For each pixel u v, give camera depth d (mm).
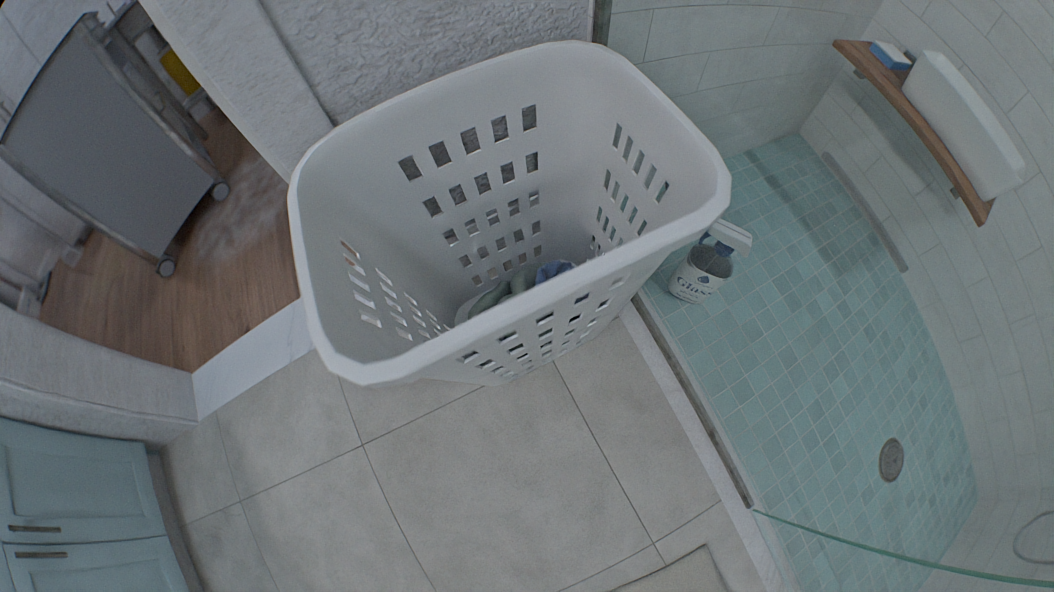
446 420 702
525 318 255
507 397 717
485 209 538
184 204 738
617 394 719
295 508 629
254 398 701
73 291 802
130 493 412
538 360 619
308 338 745
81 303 778
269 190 885
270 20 186
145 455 524
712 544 623
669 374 721
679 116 302
